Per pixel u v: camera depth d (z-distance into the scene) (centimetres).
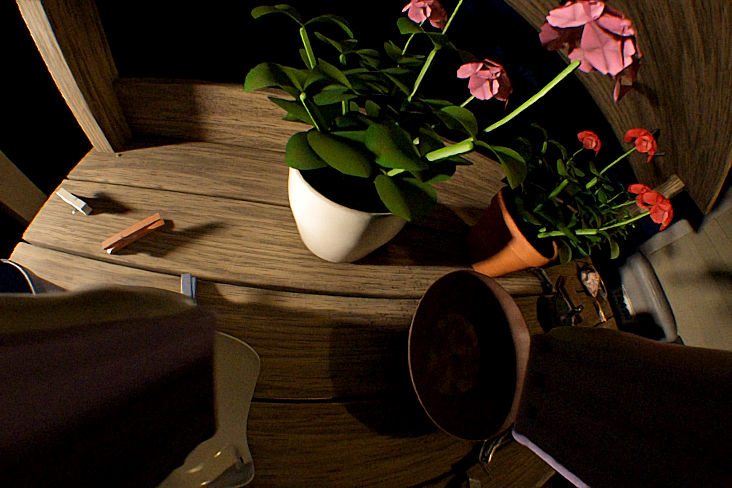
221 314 15.6
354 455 13.4
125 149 17.5
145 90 14.8
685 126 14.7
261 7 6.7
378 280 23.6
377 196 17.6
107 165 15.4
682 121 14.7
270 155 27.0
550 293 37.3
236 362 13.2
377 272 24.1
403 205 13.2
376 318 21.3
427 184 14.4
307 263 21.5
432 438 16.2
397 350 20.2
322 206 13.7
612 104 19.6
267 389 14.1
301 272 20.7
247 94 19.9
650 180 33.1
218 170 22.5
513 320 22.9
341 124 13.6
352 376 17.4
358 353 18.7
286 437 12.5
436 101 12.9
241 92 19.5
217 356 12.5
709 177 14.9
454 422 15.1
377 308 21.9
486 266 27.9
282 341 16.7
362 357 18.7
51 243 8.7
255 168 25.0
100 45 8.1
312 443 13.0
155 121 18.8
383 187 12.7
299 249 21.9
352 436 14.4
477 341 23.8
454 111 9.4
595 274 43.1
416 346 20.0
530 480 15.3
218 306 15.8
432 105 12.4
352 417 15.3
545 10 12.0
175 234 16.8
